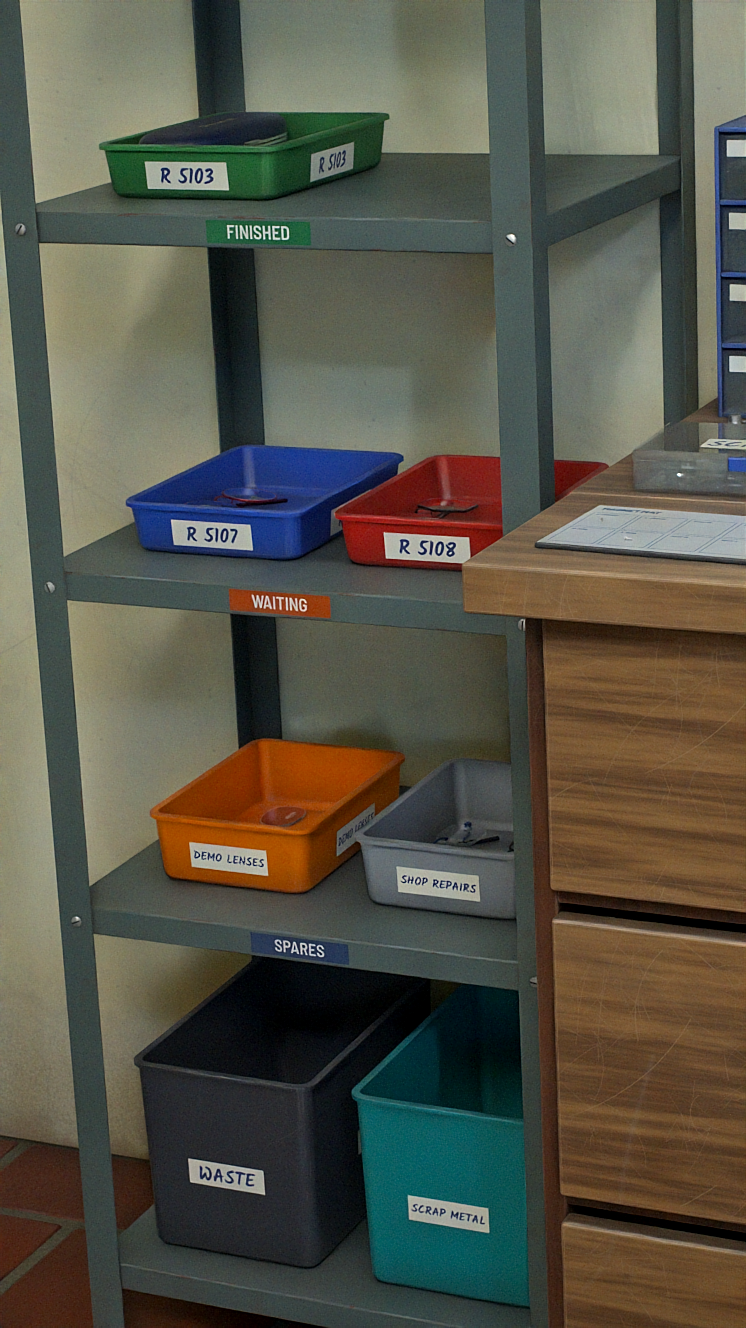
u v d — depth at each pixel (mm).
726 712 1882
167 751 2750
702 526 1936
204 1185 2474
